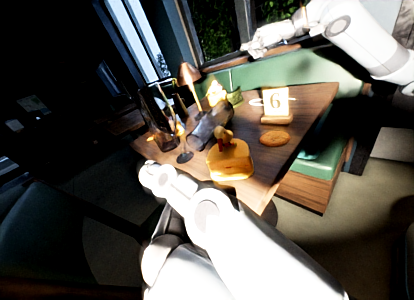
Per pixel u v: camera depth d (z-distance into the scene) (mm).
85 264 303
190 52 1435
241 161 282
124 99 3648
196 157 413
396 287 508
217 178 309
